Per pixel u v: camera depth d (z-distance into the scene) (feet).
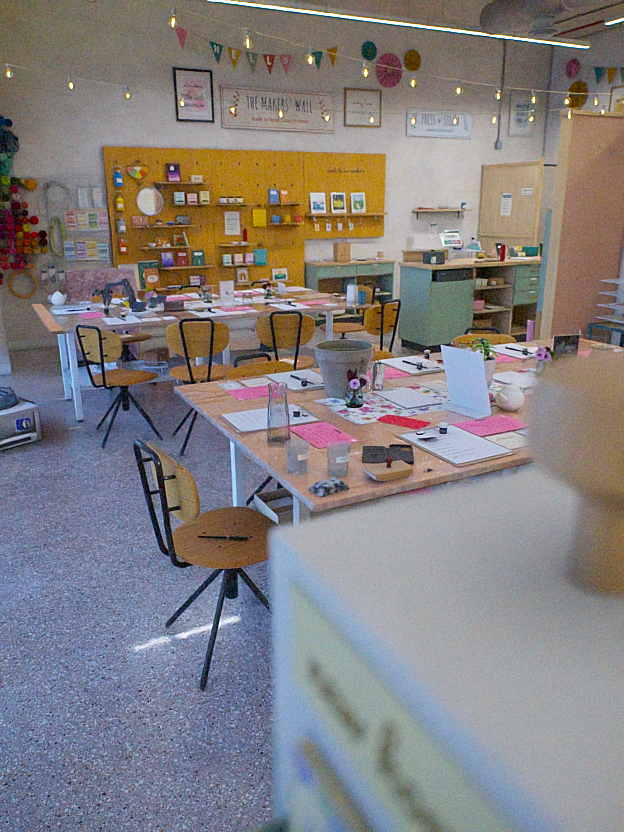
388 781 0.637
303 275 28.642
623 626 0.640
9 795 5.963
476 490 0.944
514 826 0.473
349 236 29.128
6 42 21.817
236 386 9.732
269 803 5.861
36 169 23.190
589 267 18.262
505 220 30.651
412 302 23.377
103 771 6.207
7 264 23.289
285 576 0.815
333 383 8.953
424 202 30.585
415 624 0.646
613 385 0.598
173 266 25.892
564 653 0.602
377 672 0.629
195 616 8.529
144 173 24.543
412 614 0.661
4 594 9.049
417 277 22.904
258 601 8.839
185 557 7.163
